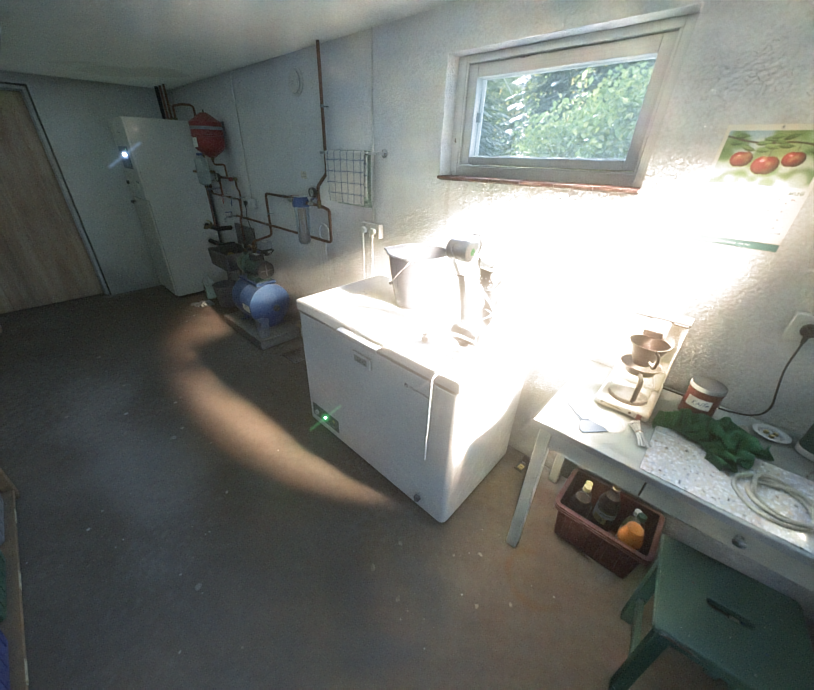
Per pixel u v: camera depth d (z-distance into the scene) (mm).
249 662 1158
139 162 3281
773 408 1167
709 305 1194
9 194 3263
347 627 1248
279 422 2182
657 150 1153
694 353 1269
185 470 1844
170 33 1901
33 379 2538
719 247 1127
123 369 2673
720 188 1079
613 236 1323
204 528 1564
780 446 1084
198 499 1693
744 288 1118
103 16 1673
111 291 4000
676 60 1111
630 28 1160
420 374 1324
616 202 1280
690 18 1062
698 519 952
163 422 2164
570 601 1333
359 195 2005
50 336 3116
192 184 3653
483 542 1530
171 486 1755
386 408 1546
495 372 1357
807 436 1040
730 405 1246
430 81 1628
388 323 1557
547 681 1129
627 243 1299
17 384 2482
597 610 1308
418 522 1607
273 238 3215
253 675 1129
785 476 978
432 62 1590
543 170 1493
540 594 1352
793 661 833
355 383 1663
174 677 1122
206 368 2705
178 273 3851
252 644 1200
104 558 1443
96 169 3556
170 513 1625
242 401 2358
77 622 1247
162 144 3358
